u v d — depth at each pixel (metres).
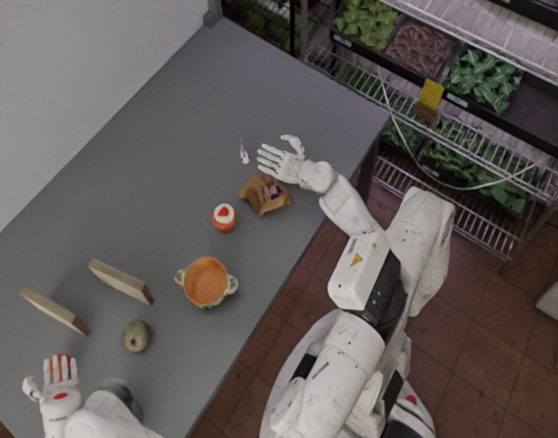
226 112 1.652
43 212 1.471
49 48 1.314
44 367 1.137
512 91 1.919
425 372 2.047
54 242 1.423
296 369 1.638
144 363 1.258
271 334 2.125
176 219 1.457
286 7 2.263
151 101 1.676
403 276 0.899
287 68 1.747
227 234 1.433
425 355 2.080
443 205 0.982
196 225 1.448
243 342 1.282
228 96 1.686
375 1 2.179
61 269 1.383
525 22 1.650
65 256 1.402
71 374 1.138
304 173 1.345
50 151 1.473
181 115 1.647
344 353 0.807
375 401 1.057
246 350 2.093
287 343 2.107
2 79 1.234
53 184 1.518
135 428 0.932
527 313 2.165
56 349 1.276
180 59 1.770
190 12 1.761
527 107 1.957
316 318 2.158
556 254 2.300
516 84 1.900
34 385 1.035
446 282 2.236
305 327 2.140
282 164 1.438
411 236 0.904
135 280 1.251
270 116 1.643
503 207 2.189
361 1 2.197
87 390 1.227
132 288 1.254
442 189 2.473
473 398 1.997
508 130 1.884
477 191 2.227
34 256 1.402
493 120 1.896
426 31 2.088
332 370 0.795
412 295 0.930
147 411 1.203
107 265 1.271
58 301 1.338
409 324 2.144
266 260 1.393
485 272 2.259
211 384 1.232
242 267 1.383
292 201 1.472
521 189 2.218
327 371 0.797
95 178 1.528
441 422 1.954
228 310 1.324
